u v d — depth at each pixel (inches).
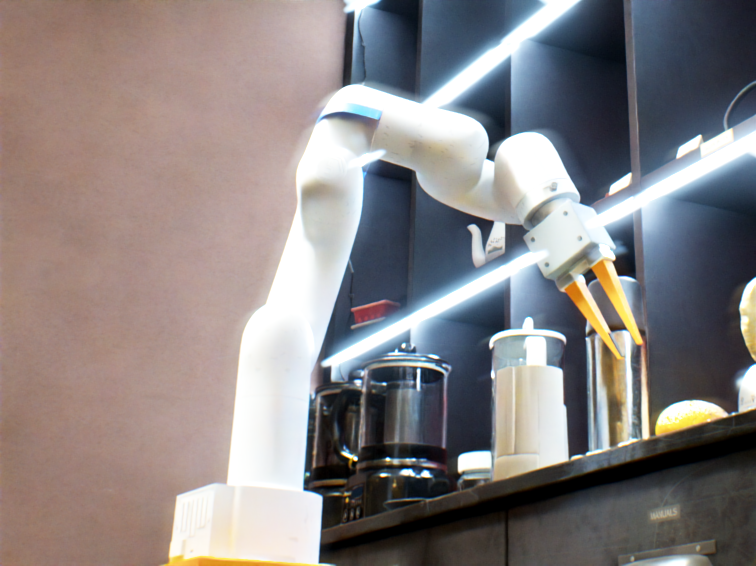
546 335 68.73
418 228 100.23
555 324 85.25
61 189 104.84
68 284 102.01
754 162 70.31
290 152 116.12
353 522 68.37
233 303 107.83
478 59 97.38
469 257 101.35
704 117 79.08
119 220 106.08
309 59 121.05
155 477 99.21
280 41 120.34
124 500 97.46
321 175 61.36
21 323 99.12
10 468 94.62
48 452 96.30
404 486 75.66
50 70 108.51
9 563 92.07
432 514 61.15
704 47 81.55
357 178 61.96
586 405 83.86
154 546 97.15
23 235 101.90
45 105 107.06
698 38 81.62
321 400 88.43
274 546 52.92
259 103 116.65
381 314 106.62
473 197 64.97
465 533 59.24
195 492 54.46
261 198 112.94
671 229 74.25
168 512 98.62
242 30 118.89
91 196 105.78
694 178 72.42
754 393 49.06
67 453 96.90
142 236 106.46
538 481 53.81
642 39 79.27
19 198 102.93
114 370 101.01
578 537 51.49
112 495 97.20
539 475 53.85
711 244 75.22
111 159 107.88
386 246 114.83
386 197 116.87
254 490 53.38
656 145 76.31
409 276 98.73
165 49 114.38
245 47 118.31
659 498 47.65
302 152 116.70
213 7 118.42
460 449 94.35
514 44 93.29
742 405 49.35
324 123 63.03
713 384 71.19
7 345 97.99
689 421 48.30
